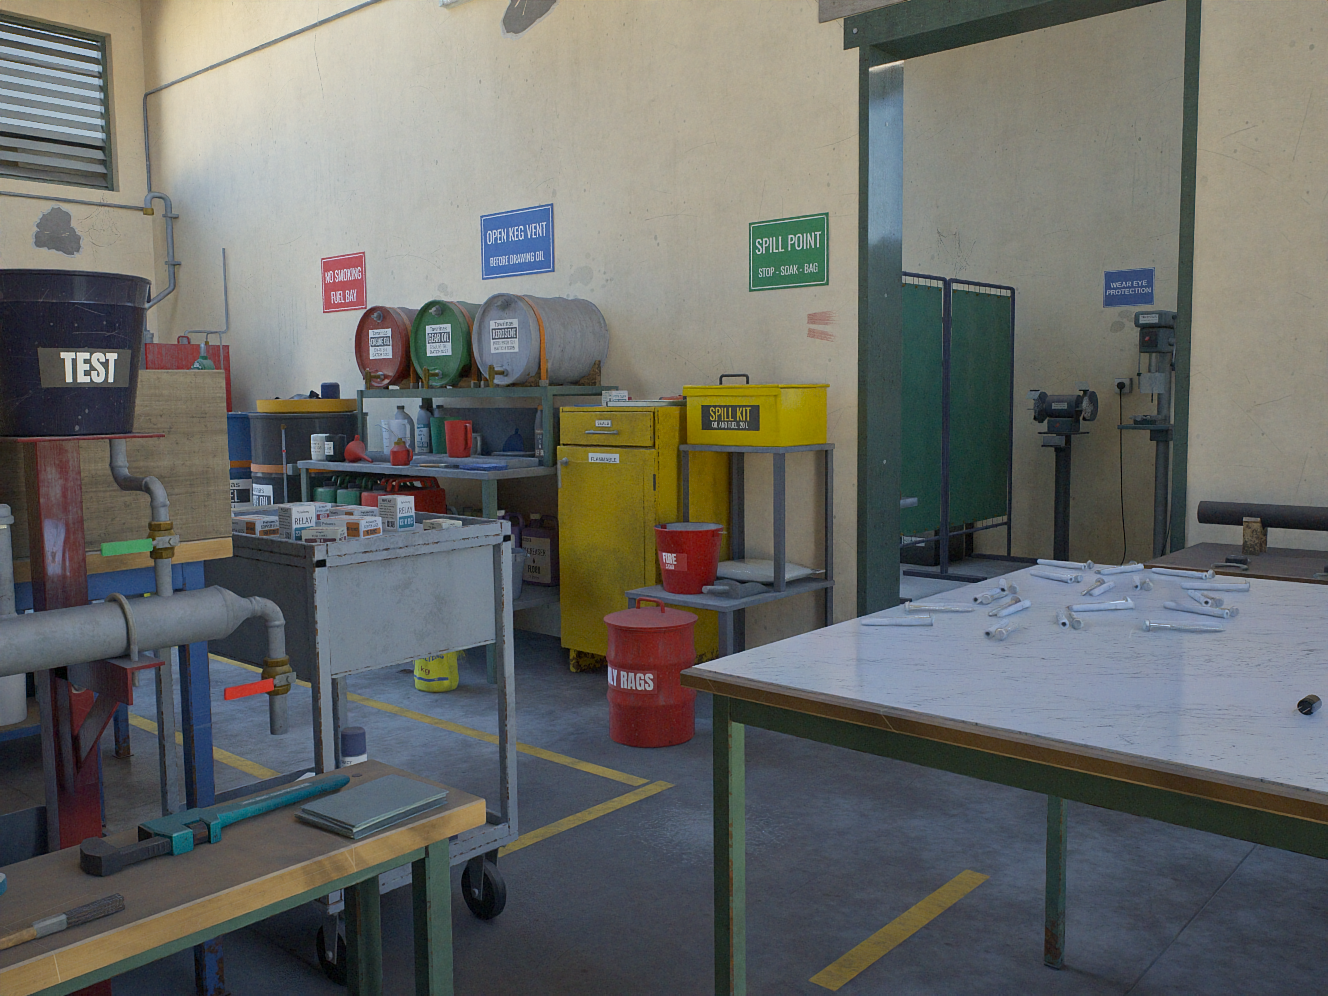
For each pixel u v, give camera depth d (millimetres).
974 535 7516
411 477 4978
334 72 6014
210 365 5855
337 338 6188
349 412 5866
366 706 4061
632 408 4184
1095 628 1545
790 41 4115
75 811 1672
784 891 2519
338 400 5470
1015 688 1241
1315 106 3036
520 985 2132
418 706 4053
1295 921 2350
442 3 5303
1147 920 2362
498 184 5223
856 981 2132
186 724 2045
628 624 3525
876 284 4018
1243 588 1806
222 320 7005
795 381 4216
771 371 4285
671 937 2313
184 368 6472
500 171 5207
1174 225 6540
